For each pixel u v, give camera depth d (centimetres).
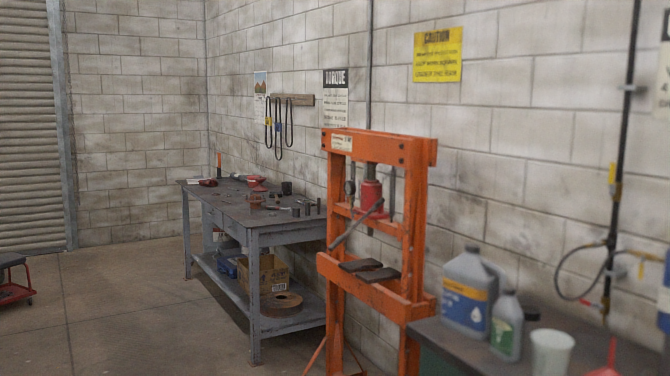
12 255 413.0
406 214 219.7
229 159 550.3
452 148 251.7
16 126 511.1
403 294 226.1
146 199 588.1
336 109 345.2
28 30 503.4
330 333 290.4
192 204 614.4
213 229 494.0
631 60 165.9
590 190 189.5
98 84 546.1
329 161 274.9
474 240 243.6
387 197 302.1
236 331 372.7
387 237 305.2
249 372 318.9
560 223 201.6
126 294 437.7
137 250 556.7
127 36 552.2
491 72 226.1
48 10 506.8
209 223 493.5
